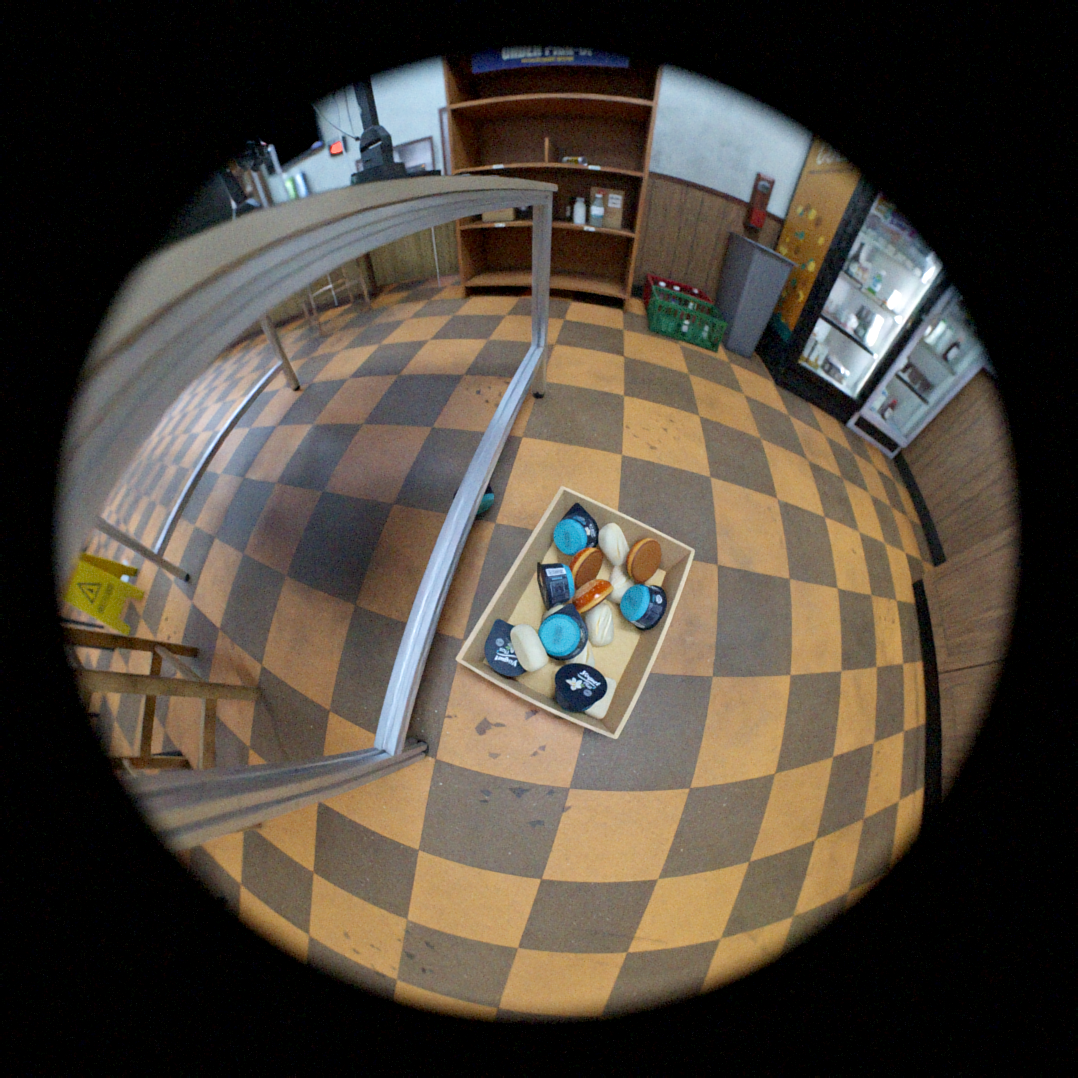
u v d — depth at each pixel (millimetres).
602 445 985
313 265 108
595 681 594
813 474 996
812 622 710
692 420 1068
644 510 881
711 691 650
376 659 683
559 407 1063
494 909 354
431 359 1228
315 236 94
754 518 879
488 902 367
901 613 675
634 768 572
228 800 83
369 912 292
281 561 787
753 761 538
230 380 1499
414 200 147
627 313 1507
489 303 1531
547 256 600
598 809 523
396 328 1430
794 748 530
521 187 283
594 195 914
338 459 968
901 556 810
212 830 59
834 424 1222
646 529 728
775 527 866
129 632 534
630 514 874
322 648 680
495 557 813
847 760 456
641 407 1081
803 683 624
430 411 1058
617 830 488
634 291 1649
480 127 625
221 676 578
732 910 279
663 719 627
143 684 209
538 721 634
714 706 631
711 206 865
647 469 947
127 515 878
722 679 662
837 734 515
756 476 961
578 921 331
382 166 258
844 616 706
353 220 111
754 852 380
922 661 546
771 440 1062
